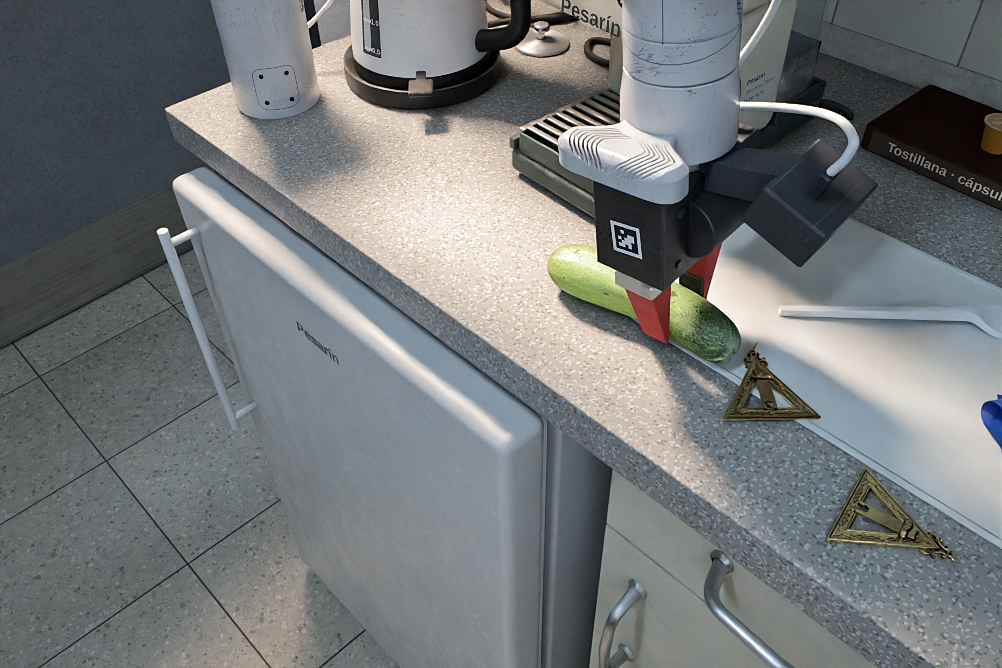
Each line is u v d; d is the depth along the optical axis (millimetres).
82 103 1831
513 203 803
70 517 1638
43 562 1568
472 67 937
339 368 857
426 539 931
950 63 911
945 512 549
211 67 2014
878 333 668
